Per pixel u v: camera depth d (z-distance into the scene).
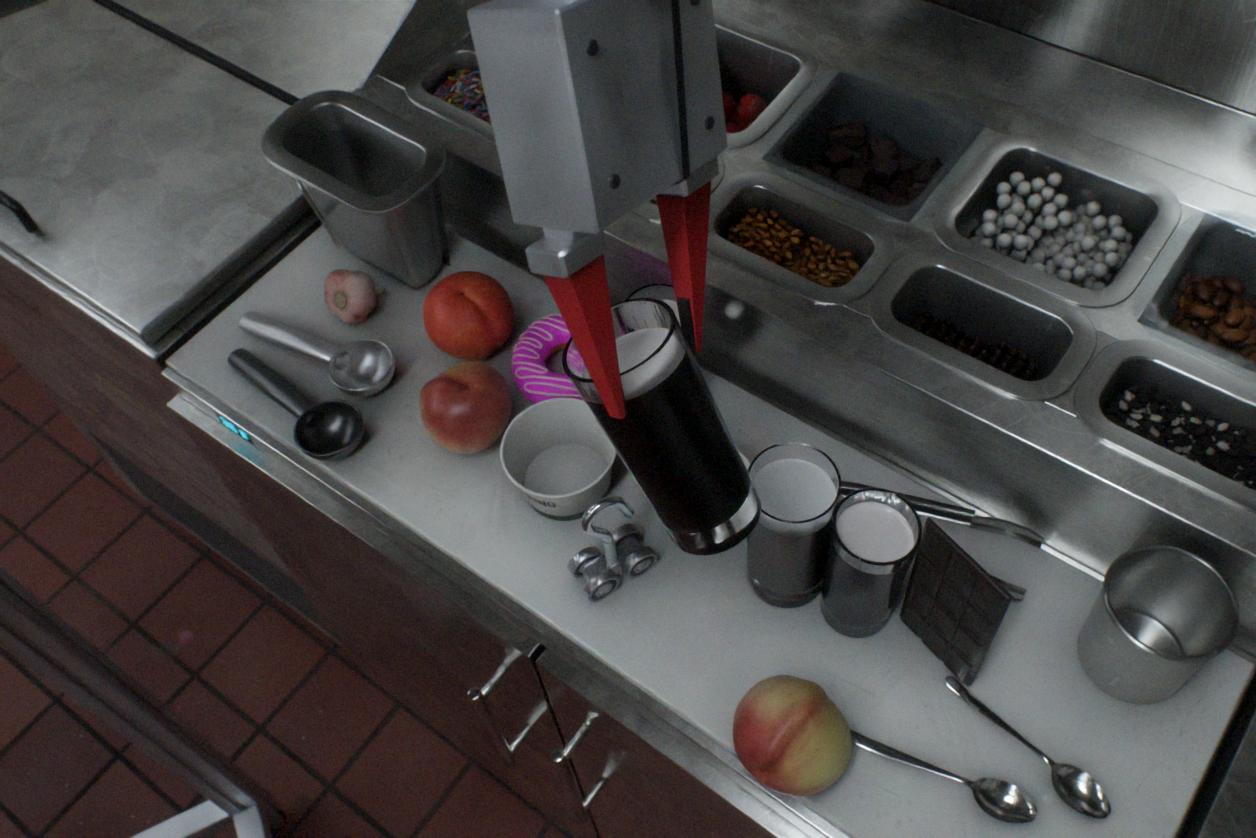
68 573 2.050
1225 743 0.894
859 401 0.974
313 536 1.183
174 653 1.947
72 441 2.209
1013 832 0.822
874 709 0.877
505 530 0.987
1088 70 1.005
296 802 1.791
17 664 1.959
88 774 1.842
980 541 0.948
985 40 1.047
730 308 0.994
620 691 0.918
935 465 0.974
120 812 1.804
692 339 0.578
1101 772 0.840
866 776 0.850
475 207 1.152
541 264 0.480
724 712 0.884
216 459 1.202
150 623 1.981
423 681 1.435
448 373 1.001
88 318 1.175
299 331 1.098
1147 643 0.890
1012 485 0.927
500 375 1.015
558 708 1.044
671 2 0.468
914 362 0.925
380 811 1.773
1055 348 0.951
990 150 1.045
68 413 1.807
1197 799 0.880
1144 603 0.892
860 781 0.848
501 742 1.128
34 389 2.286
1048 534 0.945
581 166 0.453
